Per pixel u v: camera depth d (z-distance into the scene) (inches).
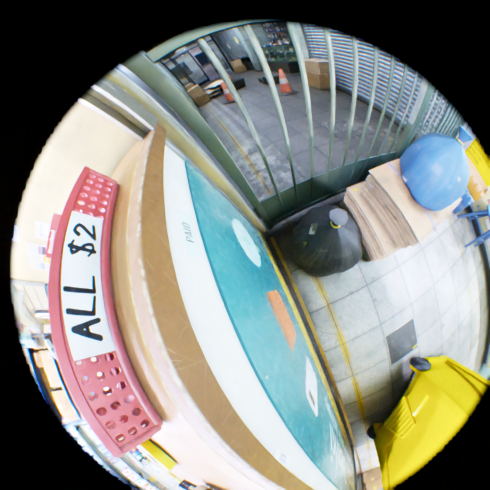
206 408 2.57
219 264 8.47
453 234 21.03
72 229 2.06
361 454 19.83
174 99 4.90
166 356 2.61
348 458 11.90
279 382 7.98
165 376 2.54
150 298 2.95
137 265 3.02
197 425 2.23
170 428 2.57
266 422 4.87
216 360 4.93
